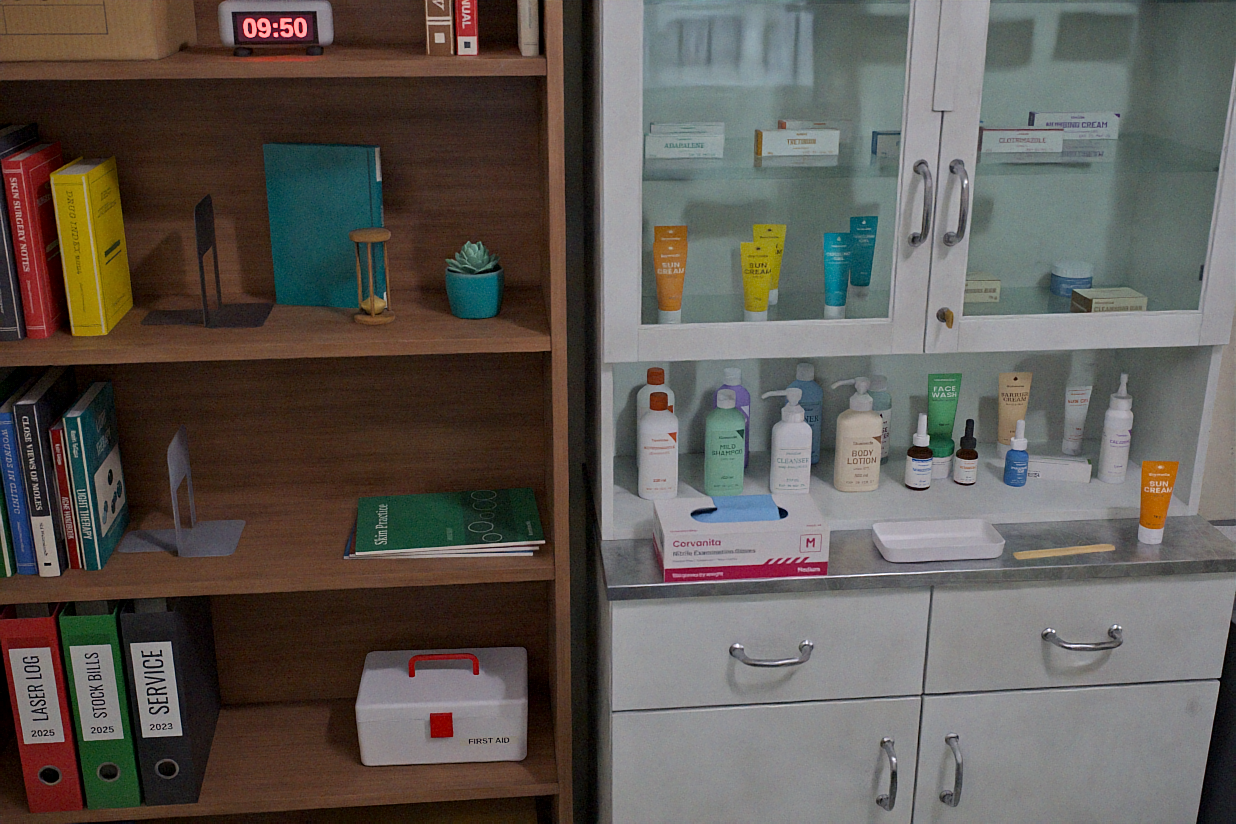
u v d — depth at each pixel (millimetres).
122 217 1911
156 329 1837
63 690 1910
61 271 1862
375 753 2067
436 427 2126
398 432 2122
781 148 1854
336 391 2090
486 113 1974
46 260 1800
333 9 1905
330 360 2073
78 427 1837
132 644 1896
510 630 2258
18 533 1873
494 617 2247
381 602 2217
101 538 1910
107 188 1839
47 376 1926
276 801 2001
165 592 1872
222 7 1690
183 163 1953
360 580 1896
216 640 2209
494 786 2032
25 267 1762
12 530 1874
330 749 2123
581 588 2281
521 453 2155
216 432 2092
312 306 1950
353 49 1818
